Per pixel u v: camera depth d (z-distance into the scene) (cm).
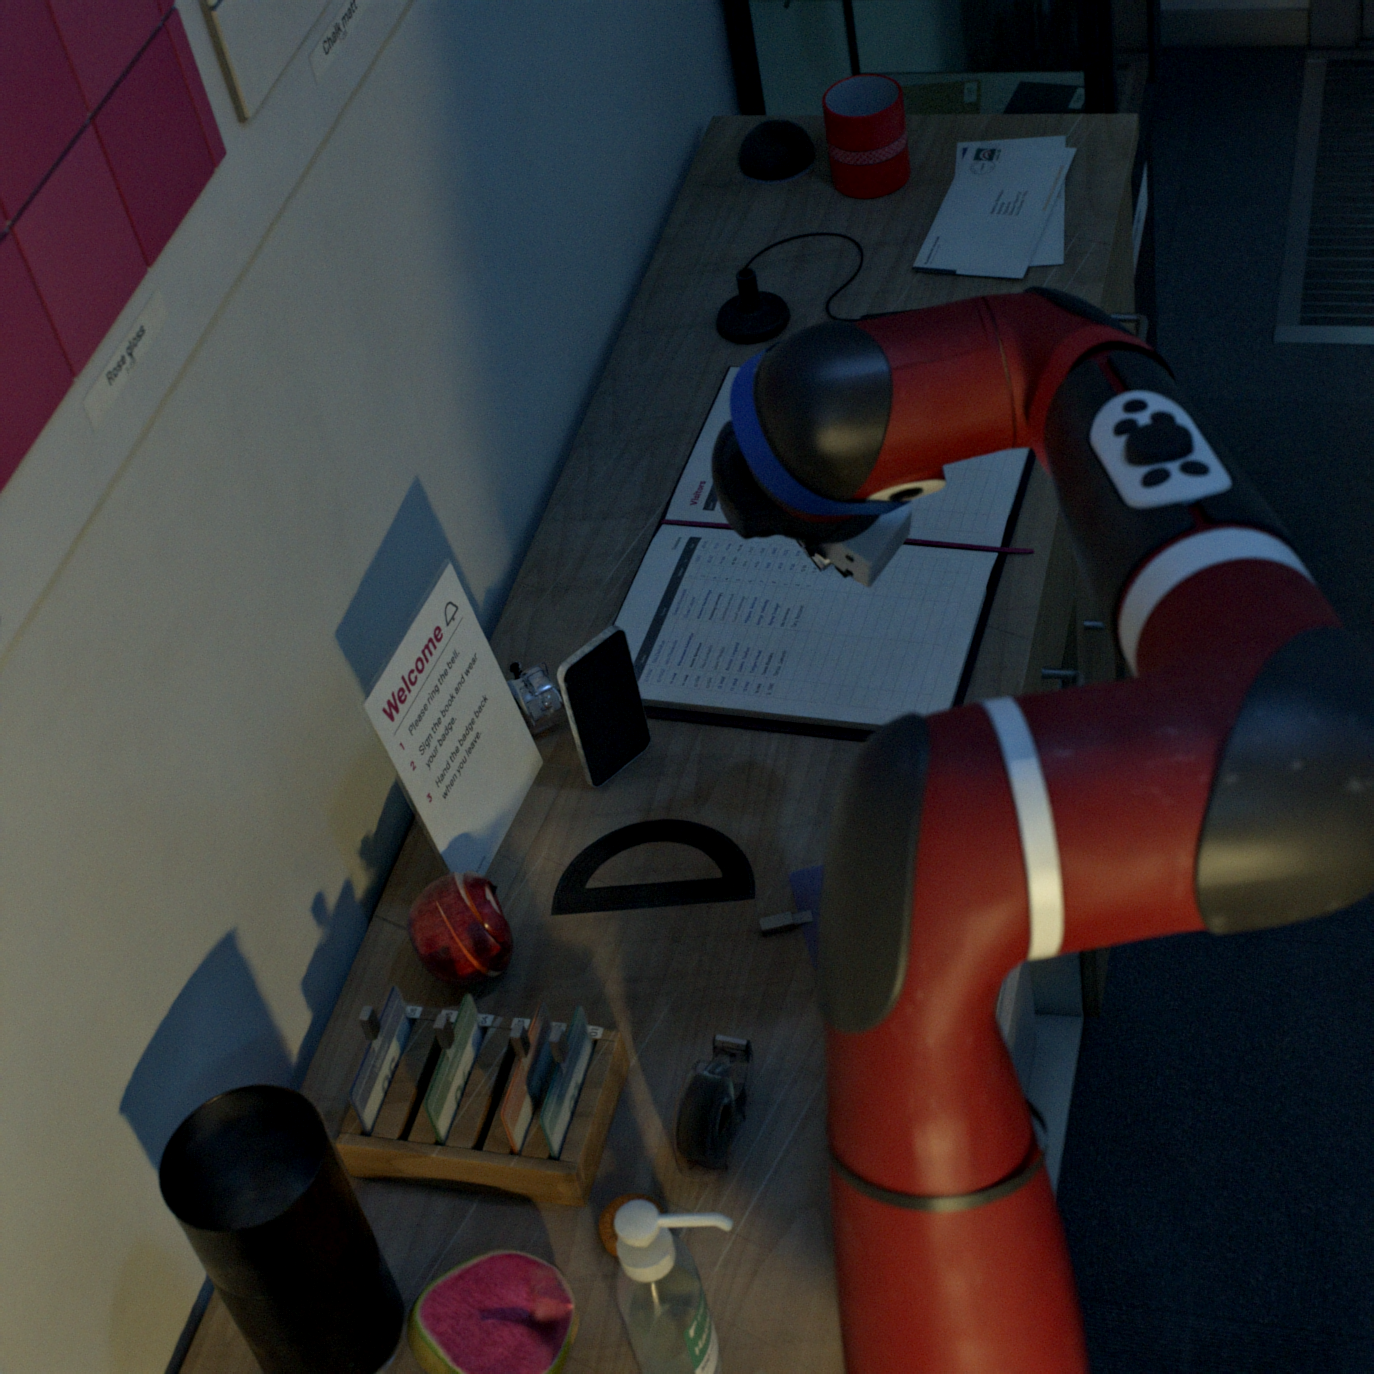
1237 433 338.5
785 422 122.5
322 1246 137.0
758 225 231.9
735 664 186.1
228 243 146.1
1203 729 88.9
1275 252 367.9
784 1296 146.5
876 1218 93.5
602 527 202.5
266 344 155.7
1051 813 87.9
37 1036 133.6
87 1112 139.4
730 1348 144.5
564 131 208.8
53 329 126.5
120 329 134.3
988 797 88.2
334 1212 137.2
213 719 151.7
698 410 212.1
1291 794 87.6
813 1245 148.7
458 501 189.9
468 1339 141.8
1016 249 221.4
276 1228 133.5
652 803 178.3
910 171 233.6
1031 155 232.3
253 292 153.5
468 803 172.7
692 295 225.1
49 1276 136.4
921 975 89.1
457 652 170.6
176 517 145.5
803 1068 158.6
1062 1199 253.2
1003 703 91.7
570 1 208.2
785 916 167.4
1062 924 89.4
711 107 252.7
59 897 135.0
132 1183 145.2
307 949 167.5
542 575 199.3
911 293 219.7
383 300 173.4
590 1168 153.7
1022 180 229.5
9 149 121.1
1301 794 87.6
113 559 138.5
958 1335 93.9
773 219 232.2
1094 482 109.2
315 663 165.9
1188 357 352.7
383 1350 146.2
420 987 169.0
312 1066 165.4
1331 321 352.6
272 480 157.8
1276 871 88.3
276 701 160.4
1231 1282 243.1
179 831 148.3
